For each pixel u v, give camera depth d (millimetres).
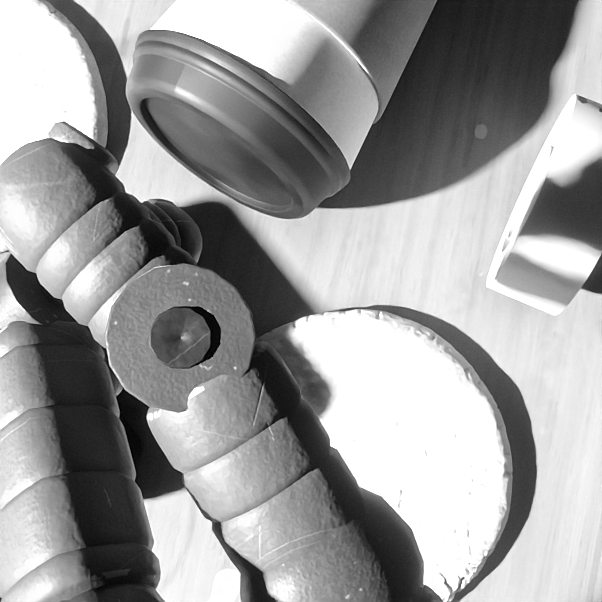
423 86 254
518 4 255
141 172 258
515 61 253
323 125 199
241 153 212
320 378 237
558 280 201
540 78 252
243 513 78
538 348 243
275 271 251
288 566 78
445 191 250
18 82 255
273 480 78
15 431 81
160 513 245
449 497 231
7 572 77
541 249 197
